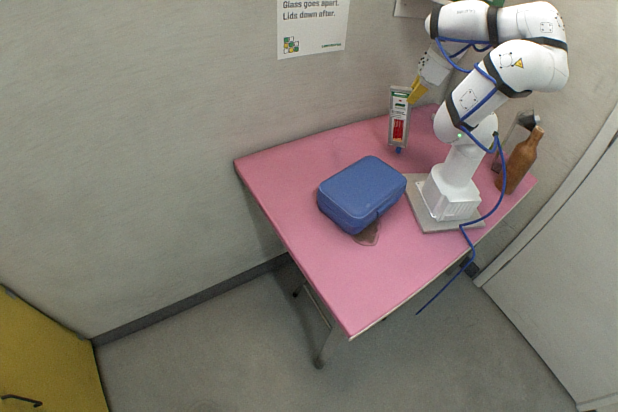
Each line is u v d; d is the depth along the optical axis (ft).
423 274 1.884
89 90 1.407
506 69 1.045
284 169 2.512
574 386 2.816
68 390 1.954
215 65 1.844
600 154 2.052
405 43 2.657
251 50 1.912
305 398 3.212
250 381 3.310
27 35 0.912
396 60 2.779
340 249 1.991
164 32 1.465
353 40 2.318
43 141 1.383
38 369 1.667
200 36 1.625
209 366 3.381
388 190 2.073
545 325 3.302
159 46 1.512
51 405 1.555
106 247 2.327
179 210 2.604
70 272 2.208
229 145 2.435
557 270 2.976
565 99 2.241
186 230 2.842
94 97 1.461
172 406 2.920
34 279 1.944
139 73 1.556
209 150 2.348
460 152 1.873
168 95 1.796
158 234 2.642
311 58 2.245
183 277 3.359
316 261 1.914
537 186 2.971
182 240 2.907
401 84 3.107
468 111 1.365
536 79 1.003
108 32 1.245
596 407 2.337
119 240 2.378
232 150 2.493
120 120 1.690
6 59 0.898
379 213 2.019
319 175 2.488
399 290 1.796
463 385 3.302
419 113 3.450
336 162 2.624
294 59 2.168
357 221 1.920
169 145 2.081
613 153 1.921
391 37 2.505
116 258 2.493
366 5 2.094
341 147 2.788
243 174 2.439
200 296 3.847
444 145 2.996
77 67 1.258
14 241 1.600
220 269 3.703
